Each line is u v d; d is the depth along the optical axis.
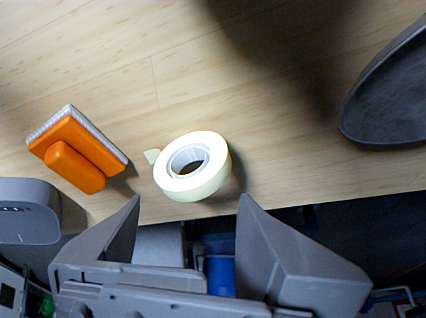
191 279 0.096
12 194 0.303
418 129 0.188
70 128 0.220
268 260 0.101
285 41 0.163
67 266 0.115
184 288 0.093
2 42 0.180
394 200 1.554
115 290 0.096
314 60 0.171
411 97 0.176
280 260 0.095
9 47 0.183
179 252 1.255
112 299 0.100
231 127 0.222
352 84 0.182
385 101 0.180
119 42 0.173
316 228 1.617
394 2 0.142
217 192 0.301
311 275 0.086
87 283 0.112
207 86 0.193
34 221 0.341
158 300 0.091
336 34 0.158
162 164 0.238
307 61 0.172
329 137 0.222
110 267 0.107
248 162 0.255
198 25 0.160
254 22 0.156
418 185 0.261
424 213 1.635
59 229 0.354
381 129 0.192
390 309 2.637
